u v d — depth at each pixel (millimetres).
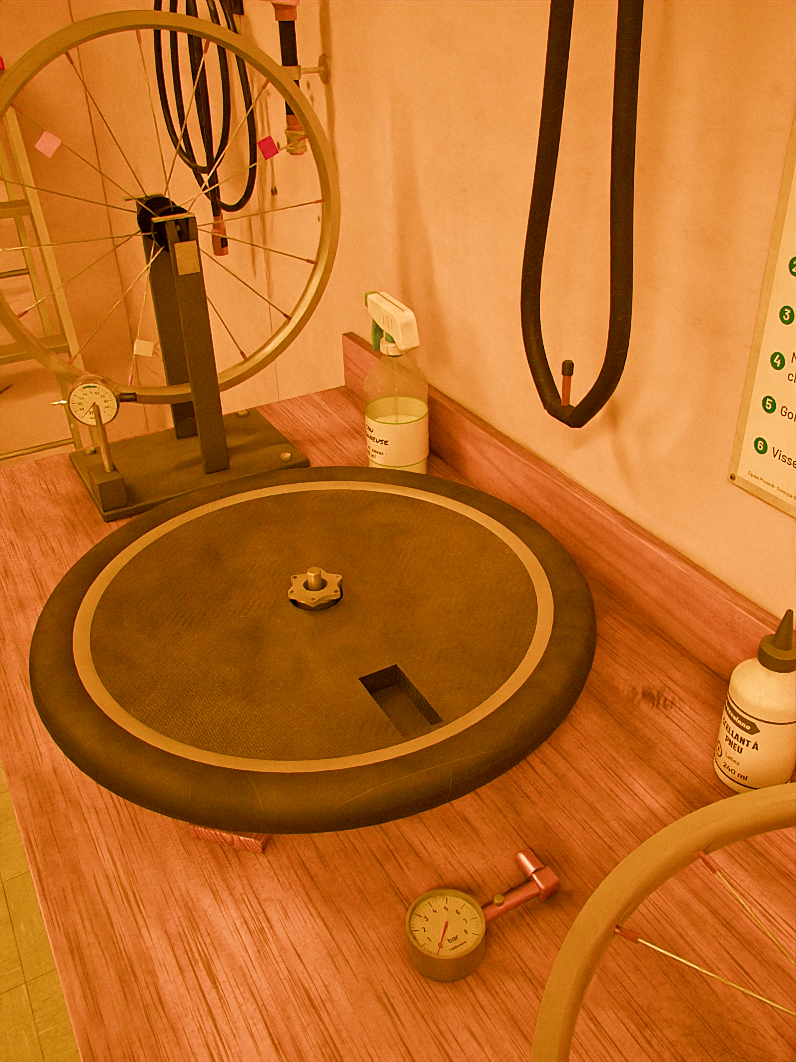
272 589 839
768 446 756
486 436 1094
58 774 770
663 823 714
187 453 1217
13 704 842
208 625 800
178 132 1871
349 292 1379
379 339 1129
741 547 821
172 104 1855
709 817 539
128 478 1165
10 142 2278
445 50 1001
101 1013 598
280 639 780
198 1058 573
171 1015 596
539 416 1038
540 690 713
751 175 703
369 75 1155
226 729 697
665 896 660
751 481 783
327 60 1235
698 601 848
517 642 775
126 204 2406
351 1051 574
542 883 647
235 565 875
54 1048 1492
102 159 2499
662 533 909
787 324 707
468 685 732
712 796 735
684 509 872
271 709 713
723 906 652
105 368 2810
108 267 2681
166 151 1977
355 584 842
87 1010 600
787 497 754
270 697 724
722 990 601
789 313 703
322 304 1479
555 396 881
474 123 992
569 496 980
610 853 692
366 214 1264
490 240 1026
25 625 939
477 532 917
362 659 758
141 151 2146
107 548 895
